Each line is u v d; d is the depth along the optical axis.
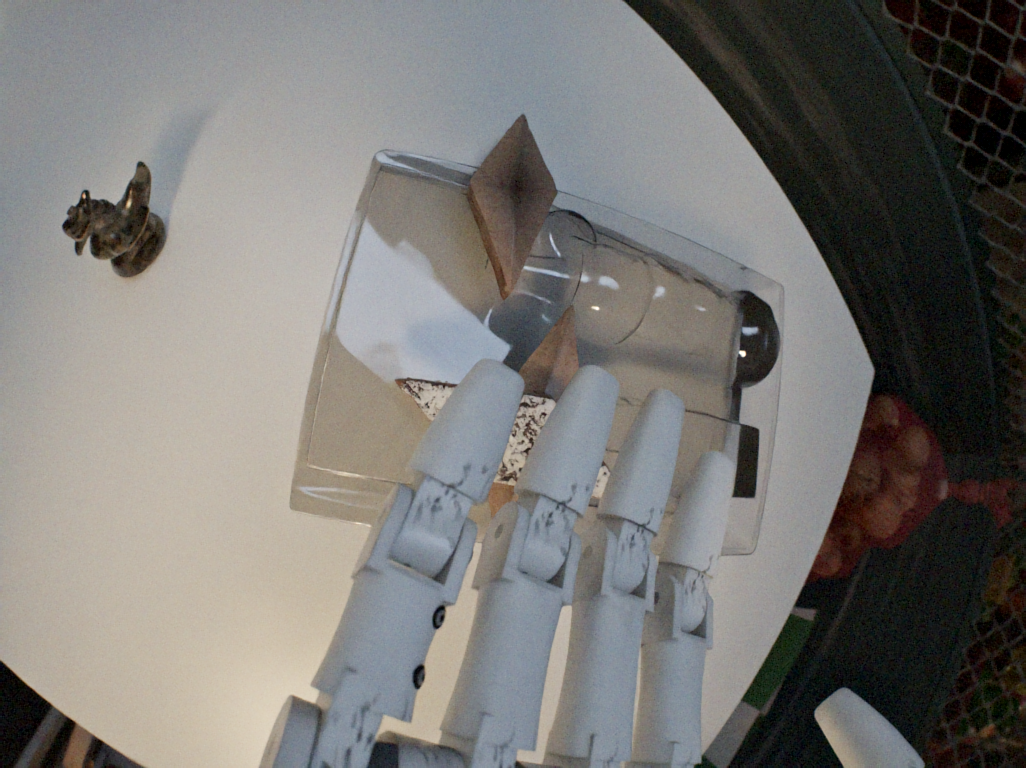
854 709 0.053
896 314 0.519
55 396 0.104
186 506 0.126
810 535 0.285
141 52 0.110
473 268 0.162
